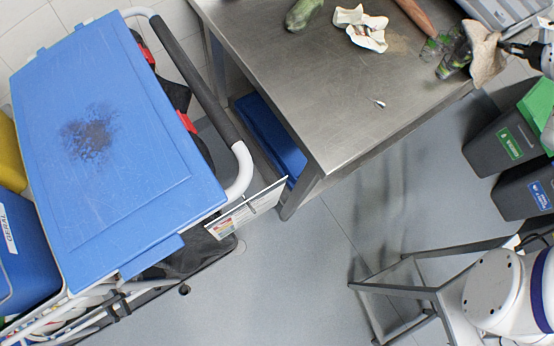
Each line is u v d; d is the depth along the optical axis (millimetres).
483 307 435
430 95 653
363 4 724
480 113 1693
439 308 654
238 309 1291
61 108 446
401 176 1522
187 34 891
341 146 597
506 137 1229
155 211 416
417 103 643
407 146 1574
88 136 434
